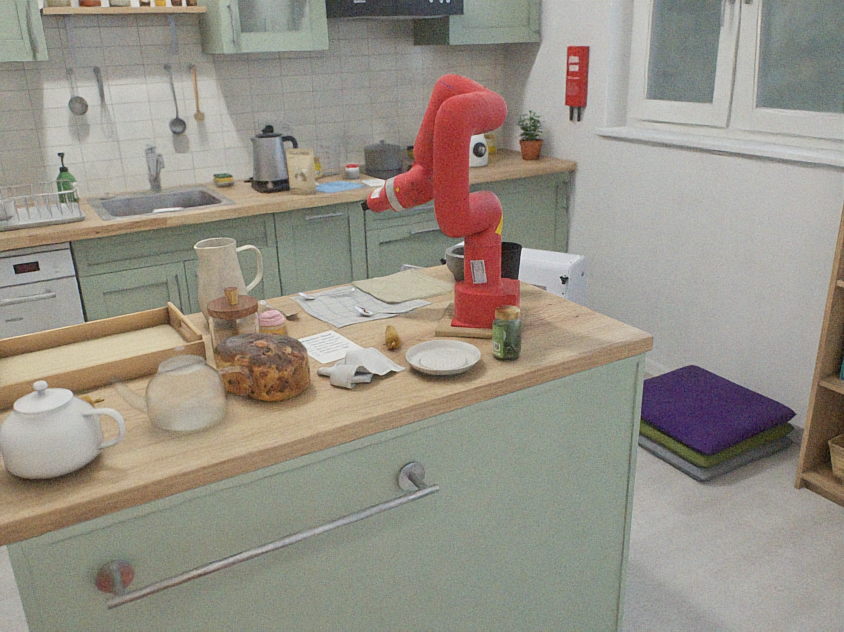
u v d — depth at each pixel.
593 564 1.719
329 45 3.504
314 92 3.535
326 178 3.405
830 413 2.540
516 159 3.758
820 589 2.128
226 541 1.211
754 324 2.956
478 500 1.471
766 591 2.127
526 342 1.561
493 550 1.535
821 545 2.307
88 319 2.758
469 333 1.589
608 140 3.445
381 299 1.821
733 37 2.906
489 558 1.537
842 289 2.351
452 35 3.441
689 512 2.484
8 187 3.019
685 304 3.242
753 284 2.923
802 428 2.859
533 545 1.594
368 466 1.310
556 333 1.603
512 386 1.418
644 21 3.266
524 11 3.603
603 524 1.693
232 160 3.436
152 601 1.176
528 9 3.610
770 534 2.364
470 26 3.482
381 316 1.724
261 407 1.319
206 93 3.293
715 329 3.128
